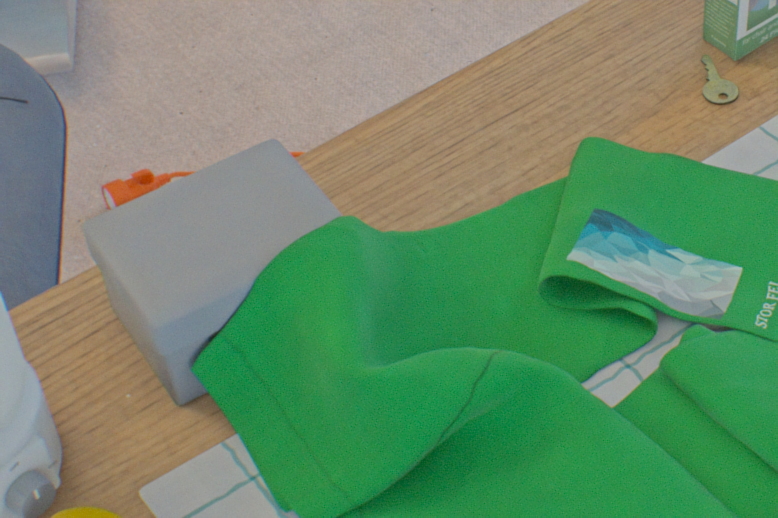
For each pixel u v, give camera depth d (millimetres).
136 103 2192
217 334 891
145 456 885
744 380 897
